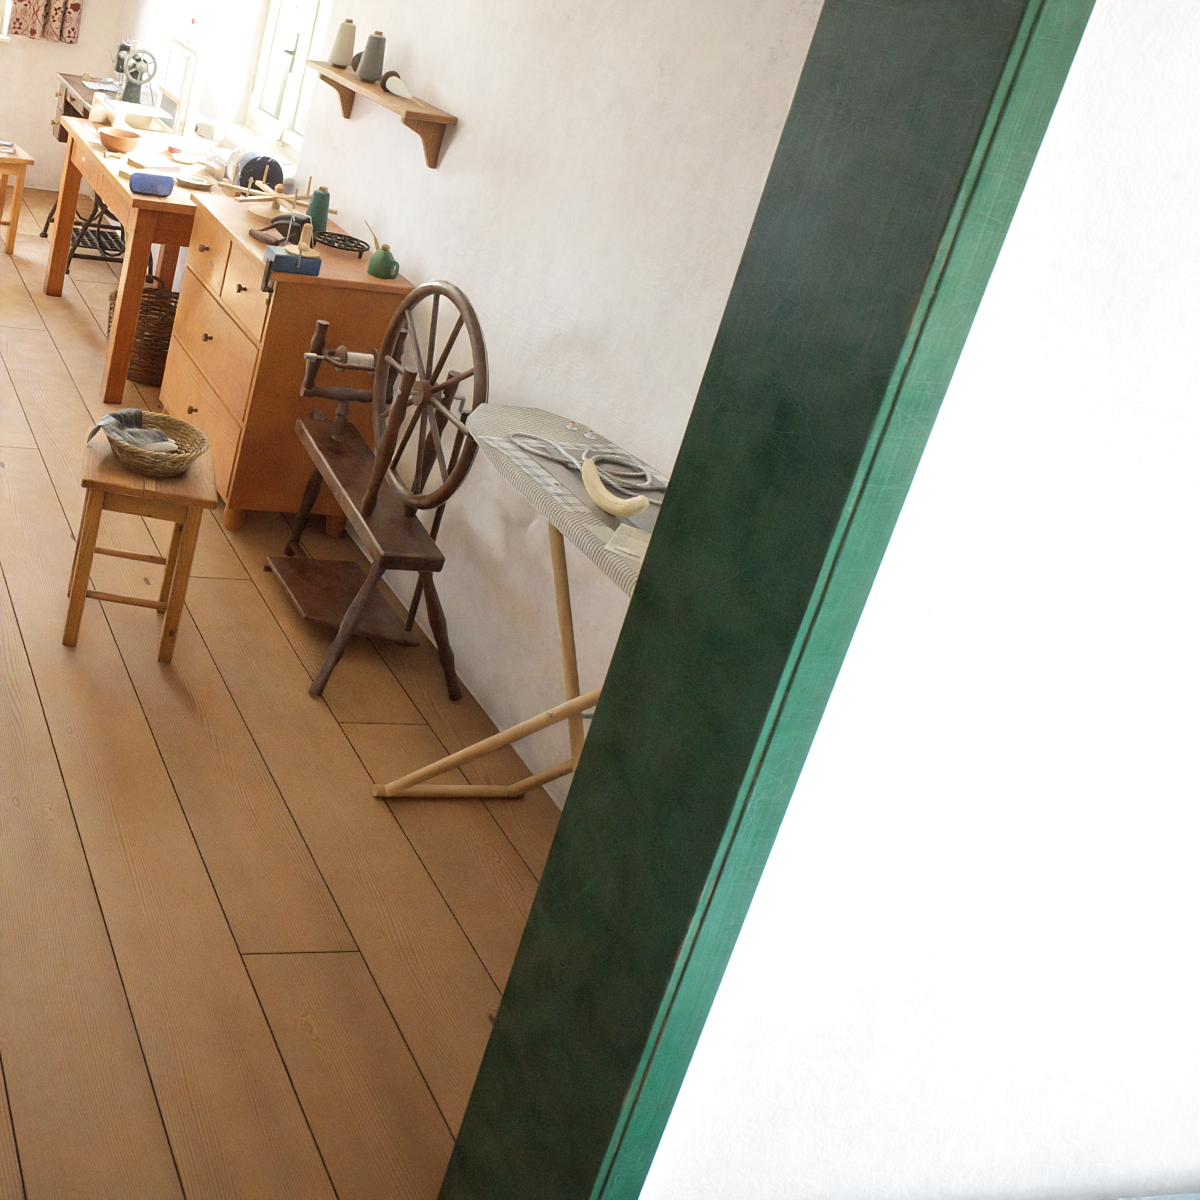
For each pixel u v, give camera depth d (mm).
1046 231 1231
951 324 1223
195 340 4593
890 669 1371
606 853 1548
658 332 3007
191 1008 2442
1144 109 1209
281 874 2813
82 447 4626
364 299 4045
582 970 1570
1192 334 1308
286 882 2794
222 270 4402
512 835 3069
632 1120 1494
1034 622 1392
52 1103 2208
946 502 1313
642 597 1527
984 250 1203
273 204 4539
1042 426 1307
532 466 2724
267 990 2513
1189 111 1220
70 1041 2328
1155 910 1589
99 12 7634
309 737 3283
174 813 2934
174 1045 2359
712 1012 1487
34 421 4759
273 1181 2147
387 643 3765
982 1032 1597
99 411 4946
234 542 4169
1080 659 1424
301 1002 2501
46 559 3866
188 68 5573
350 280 4002
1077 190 1223
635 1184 1531
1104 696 1450
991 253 1206
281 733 3278
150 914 2641
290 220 4237
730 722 1381
